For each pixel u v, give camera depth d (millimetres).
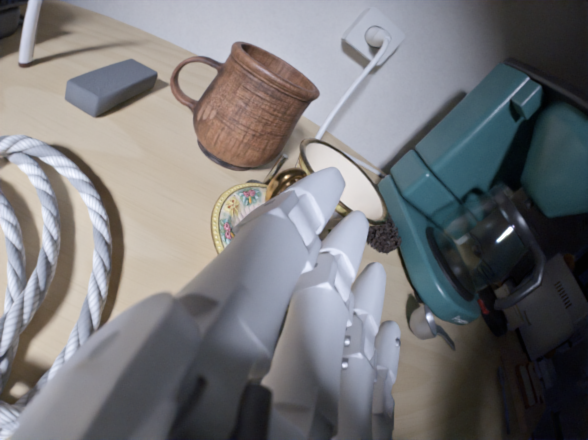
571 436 741
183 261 145
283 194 59
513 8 272
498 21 304
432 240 328
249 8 334
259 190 203
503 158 303
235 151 194
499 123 265
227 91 170
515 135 274
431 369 222
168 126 210
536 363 602
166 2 304
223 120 179
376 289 82
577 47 273
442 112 469
